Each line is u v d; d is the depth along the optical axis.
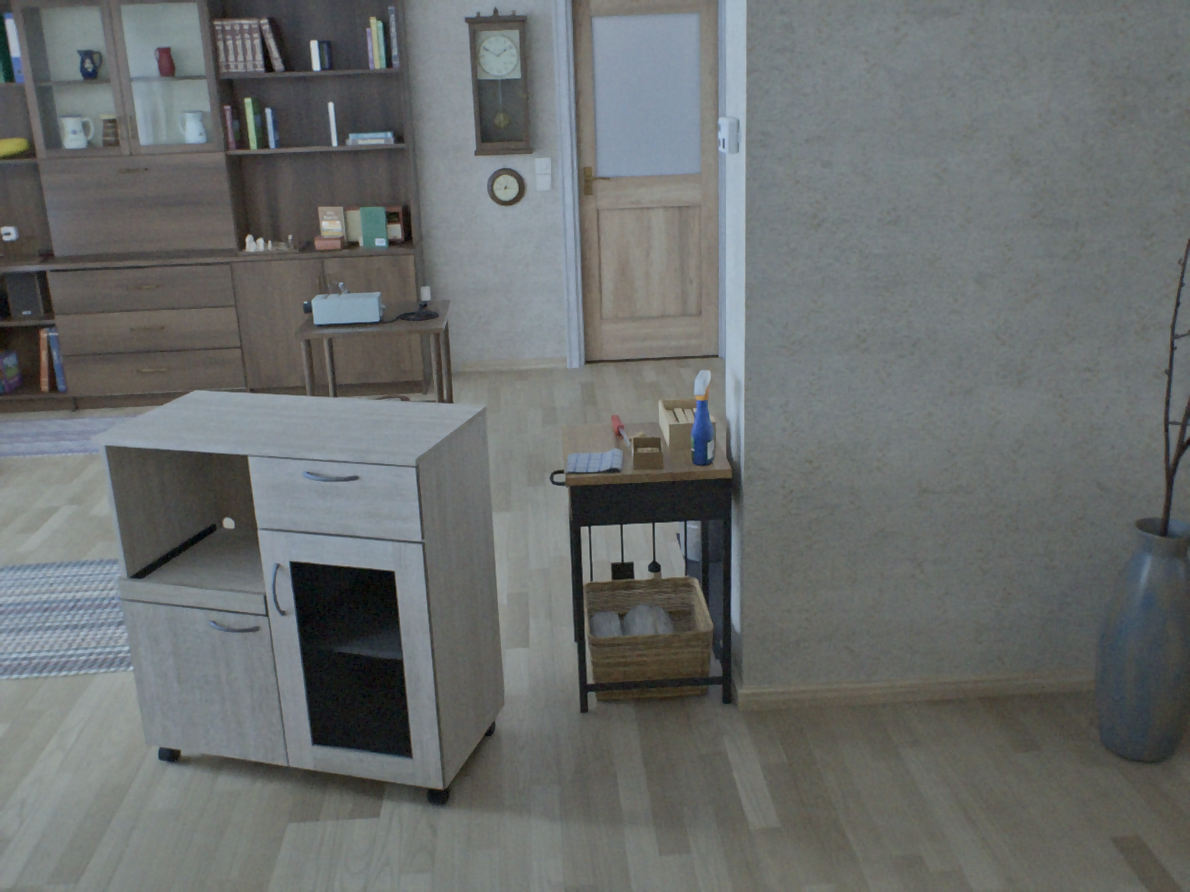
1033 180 2.722
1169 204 2.756
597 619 3.356
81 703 3.251
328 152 6.169
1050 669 3.119
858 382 2.849
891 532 2.976
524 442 5.337
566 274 6.427
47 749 3.033
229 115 5.849
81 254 5.957
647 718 3.079
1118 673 2.751
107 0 5.599
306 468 2.532
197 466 3.033
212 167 5.860
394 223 6.071
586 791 2.782
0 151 5.917
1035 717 3.018
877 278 2.773
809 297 2.778
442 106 6.140
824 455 2.903
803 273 2.759
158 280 5.880
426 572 2.539
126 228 5.929
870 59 2.619
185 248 5.976
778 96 2.633
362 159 6.189
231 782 2.866
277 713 2.767
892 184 2.707
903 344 2.826
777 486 2.921
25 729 3.130
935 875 2.456
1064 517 2.990
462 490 2.703
